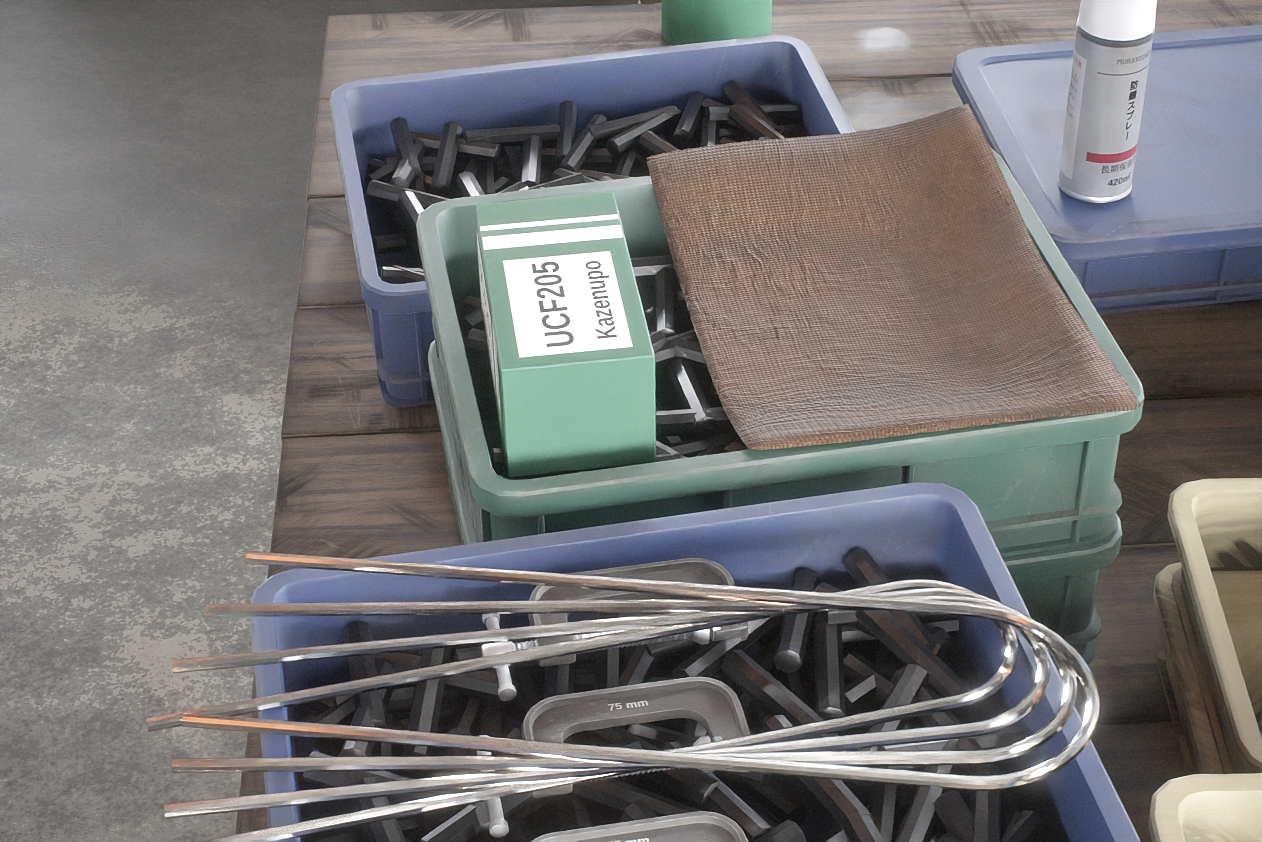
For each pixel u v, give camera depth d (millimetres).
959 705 1320
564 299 1550
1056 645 1321
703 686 1363
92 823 2430
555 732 1334
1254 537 1645
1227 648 1493
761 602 1364
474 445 1526
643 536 1453
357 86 2166
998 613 1342
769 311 1687
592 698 1354
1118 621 1757
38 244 3324
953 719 1370
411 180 2128
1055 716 1285
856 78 2435
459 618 1466
